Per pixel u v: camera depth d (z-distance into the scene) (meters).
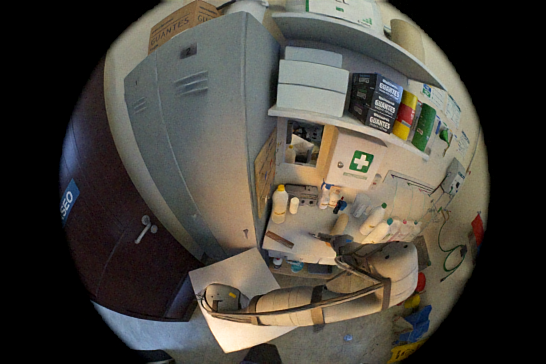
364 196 0.932
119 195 0.324
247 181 0.433
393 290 0.114
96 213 0.198
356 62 0.400
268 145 0.551
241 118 0.301
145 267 0.456
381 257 0.162
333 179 0.759
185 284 0.834
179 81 0.234
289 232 0.824
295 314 0.169
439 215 0.807
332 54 0.346
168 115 0.313
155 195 0.682
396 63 0.248
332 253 0.717
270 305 0.198
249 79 0.265
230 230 0.692
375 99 0.319
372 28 0.140
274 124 0.663
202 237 0.905
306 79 0.361
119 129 0.323
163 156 0.436
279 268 1.246
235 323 0.400
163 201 0.761
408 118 0.315
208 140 0.357
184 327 0.708
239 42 0.173
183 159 0.425
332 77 0.336
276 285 0.561
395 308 0.771
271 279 0.583
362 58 0.371
